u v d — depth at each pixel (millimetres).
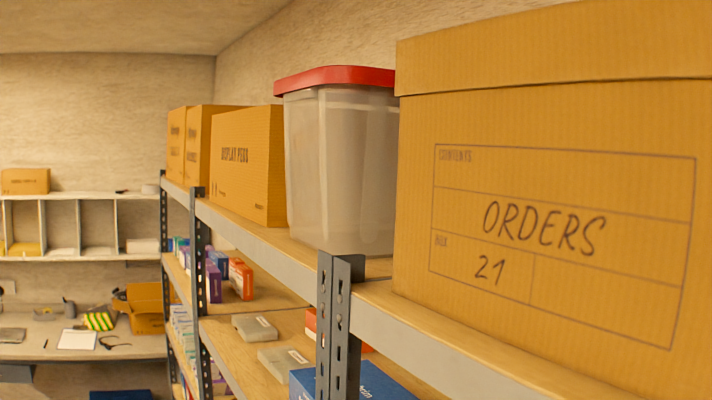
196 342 1391
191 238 1371
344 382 535
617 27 280
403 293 509
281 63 1955
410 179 498
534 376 316
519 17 358
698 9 224
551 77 335
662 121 260
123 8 1803
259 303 1552
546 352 342
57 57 2564
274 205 916
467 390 357
